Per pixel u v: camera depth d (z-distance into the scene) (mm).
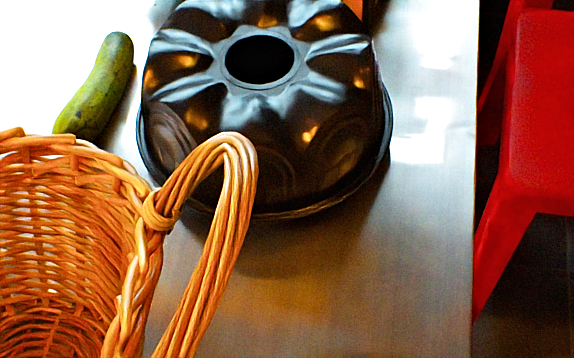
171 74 928
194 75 928
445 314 887
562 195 1429
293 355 866
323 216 958
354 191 944
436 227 946
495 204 1473
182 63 932
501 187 1457
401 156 1001
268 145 875
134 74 1084
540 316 1794
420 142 1012
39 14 1148
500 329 1780
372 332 878
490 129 2016
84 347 877
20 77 1086
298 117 890
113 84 1027
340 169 924
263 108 891
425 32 1110
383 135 988
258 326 885
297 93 903
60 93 1069
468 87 1057
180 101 895
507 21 1863
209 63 939
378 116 951
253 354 868
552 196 1433
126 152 1015
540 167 1461
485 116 1934
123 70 1046
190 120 888
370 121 930
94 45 1114
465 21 1119
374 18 1127
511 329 1779
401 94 1053
